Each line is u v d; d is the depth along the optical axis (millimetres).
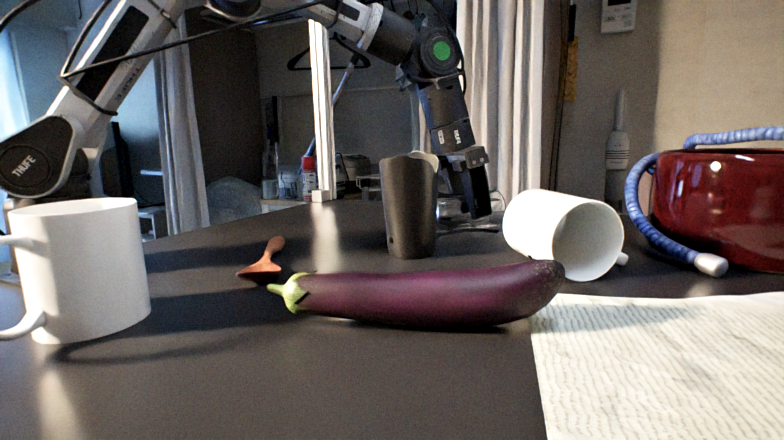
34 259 291
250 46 2629
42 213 335
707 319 311
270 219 755
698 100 1697
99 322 310
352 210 828
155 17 430
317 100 934
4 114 3137
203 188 2080
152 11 428
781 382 234
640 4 1731
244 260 502
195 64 2290
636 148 1825
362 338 300
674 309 331
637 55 1765
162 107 2105
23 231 289
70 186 432
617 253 407
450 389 237
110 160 3040
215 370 263
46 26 3430
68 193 429
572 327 307
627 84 1799
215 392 240
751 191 408
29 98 3416
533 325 313
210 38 2365
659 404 218
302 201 1994
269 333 311
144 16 427
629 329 302
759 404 216
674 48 1704
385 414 217
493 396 230
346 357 275
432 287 298
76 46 410
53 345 301
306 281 310
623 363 258
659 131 1776
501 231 619
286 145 2714
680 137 1746
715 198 429
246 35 2595
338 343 294
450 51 527
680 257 432
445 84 532
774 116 1599
